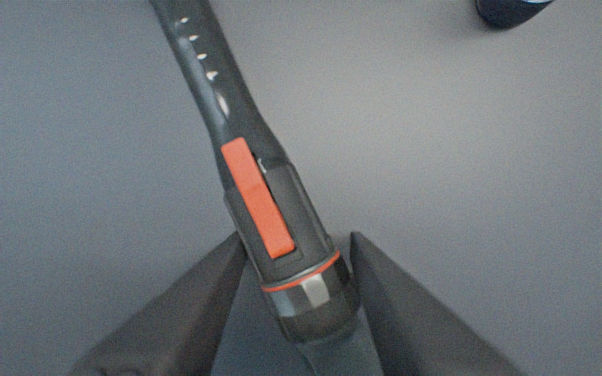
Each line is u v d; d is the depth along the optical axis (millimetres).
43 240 151
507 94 128
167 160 143
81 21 146
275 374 140
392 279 83
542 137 127
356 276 111
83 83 147
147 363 52
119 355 54
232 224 141
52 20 148
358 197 135
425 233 132
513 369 51
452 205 131
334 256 109
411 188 133
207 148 141
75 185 148
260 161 106
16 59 150
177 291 76
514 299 129
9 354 154
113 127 146
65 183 149
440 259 132
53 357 151
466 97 130
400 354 63
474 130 130
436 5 130
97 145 147
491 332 131
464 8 129
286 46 137
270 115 138
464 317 132
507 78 128
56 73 148
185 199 143
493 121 129
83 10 146
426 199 132
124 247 146
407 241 133
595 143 125
